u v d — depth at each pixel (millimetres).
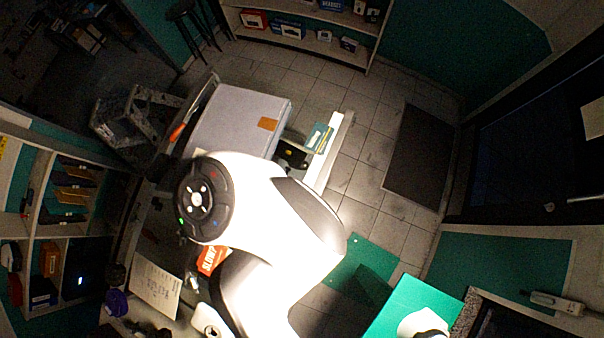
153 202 481
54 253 742
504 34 779
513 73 874
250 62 1706
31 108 1426
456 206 1246
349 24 1191
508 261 618
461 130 1500
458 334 684
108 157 1259
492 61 1012
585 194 339
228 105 509
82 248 1043
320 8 1225
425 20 1057
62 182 753
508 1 586
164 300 435
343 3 1141
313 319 1248
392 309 547
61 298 787
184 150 488
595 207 285
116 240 1297
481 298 716
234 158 155
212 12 1613
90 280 1039
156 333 377
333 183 1448
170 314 426
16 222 491
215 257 454
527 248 542
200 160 140
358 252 1329
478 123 1255
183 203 135
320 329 1228
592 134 335
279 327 170
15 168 502
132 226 456
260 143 482
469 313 705
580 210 348
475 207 1034
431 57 1331
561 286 319
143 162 1230
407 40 1304
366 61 1543
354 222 1386
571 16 343
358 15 1208
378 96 1585
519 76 813
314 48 1587
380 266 1301
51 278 749
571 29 366
